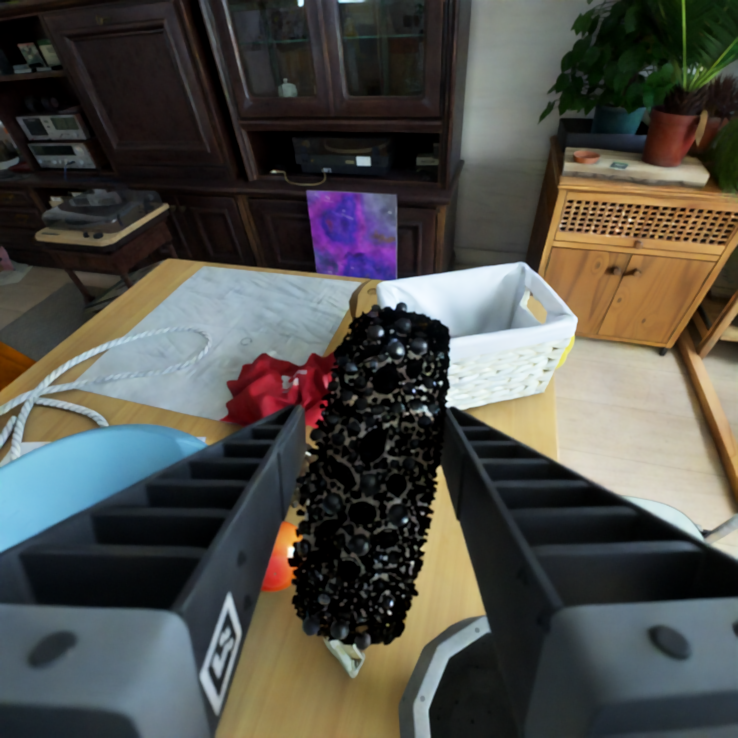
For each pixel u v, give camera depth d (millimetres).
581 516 73
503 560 70
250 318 739
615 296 1506
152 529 71
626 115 1378
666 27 1014
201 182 1816
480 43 1543
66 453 388
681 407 1443
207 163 1782
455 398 530
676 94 1108
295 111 1527
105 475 416
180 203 1892
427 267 1786
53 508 401
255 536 81
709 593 63
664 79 1230
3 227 2375
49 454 381
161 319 751
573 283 1515
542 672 53
